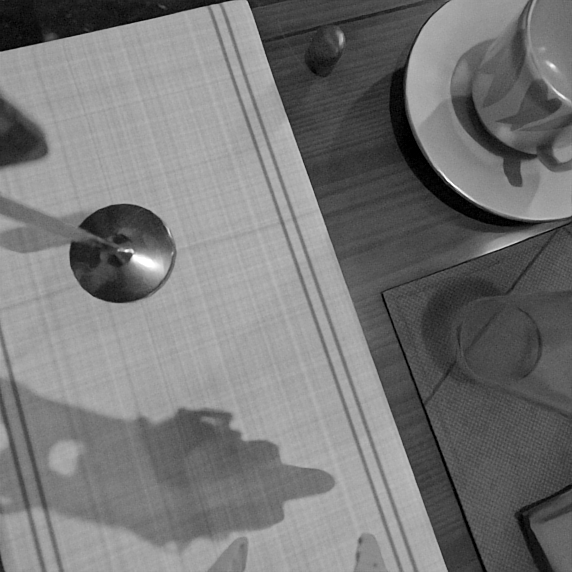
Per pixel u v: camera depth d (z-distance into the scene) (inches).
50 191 7.28
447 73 8.04
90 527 6.57
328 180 7.92
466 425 7.40
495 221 8.18
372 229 7.87
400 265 7.83
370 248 7.81
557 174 7.97
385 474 7.17
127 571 6.54
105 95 7.61
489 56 7.06
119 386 6.94
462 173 7.58
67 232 4.90
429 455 7.36
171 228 7.43
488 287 7.84
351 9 8.53
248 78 7.98
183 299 7.26
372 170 8.05
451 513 7.26
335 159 8.00
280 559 6.81
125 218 7.05
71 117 7.50
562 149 7.55
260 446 7.04
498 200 7.54
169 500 6.76
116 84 7.65
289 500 6.96
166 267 7.09
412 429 7.40
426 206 8.07
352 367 7.39
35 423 6.69
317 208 7.76
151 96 7.73
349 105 8.21
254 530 6.84
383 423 7.30
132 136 7.59
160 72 7.77
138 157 7.55
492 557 7.06
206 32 7.90
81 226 7.03
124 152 7.53
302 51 8.27
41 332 6.92
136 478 6.76
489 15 8.22
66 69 7.51
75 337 6.97
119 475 6.73
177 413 6.97
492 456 7.38
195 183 7.59
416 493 7.19
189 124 7.74
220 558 4.91
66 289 7.07
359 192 7.96
